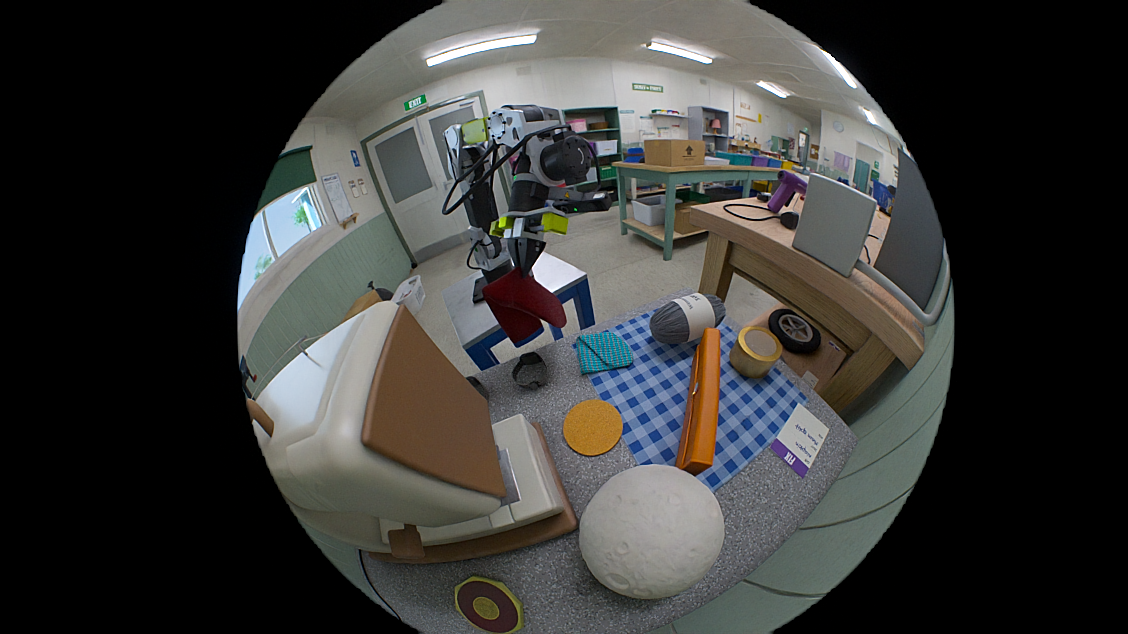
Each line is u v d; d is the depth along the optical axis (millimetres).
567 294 584
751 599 81
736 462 246
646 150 1617
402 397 79
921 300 155
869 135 1500
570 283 569
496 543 184
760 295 1563
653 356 400
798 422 259
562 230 279
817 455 215
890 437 113
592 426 315
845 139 2264
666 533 124
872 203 159
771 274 452
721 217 466
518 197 287
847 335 307
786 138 4439
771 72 1654
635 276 1928
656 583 101
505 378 402
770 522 175
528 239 308
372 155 1804
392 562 140
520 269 334
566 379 387
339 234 1369
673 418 311
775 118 3860
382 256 2212
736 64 1823
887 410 163
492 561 181
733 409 303
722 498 217
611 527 140
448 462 89
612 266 2099
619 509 151
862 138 1770
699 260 2024
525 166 277
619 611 131
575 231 2917
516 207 290
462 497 91
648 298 1688
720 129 3566
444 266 2785
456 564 170
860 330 275
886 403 180
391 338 87
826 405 263
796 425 257
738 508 202
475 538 186
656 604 132
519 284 333
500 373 412
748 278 569
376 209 2163
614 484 183
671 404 328
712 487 230
